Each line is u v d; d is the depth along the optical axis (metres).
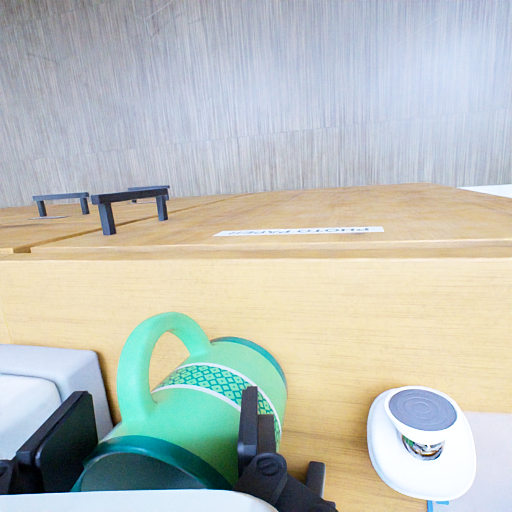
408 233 0.241
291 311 0.221
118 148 1.211
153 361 0.262
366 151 1.007
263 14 0.981
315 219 0.347
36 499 0.083
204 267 0.229
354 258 0.203
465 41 0.878
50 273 0.265
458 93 0.911
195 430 0.146
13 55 1.220
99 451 0.140
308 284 0.213
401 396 0.182
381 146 0.993
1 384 0.220
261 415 0.145
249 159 1.102
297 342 0.226
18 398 0.206
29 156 1.317
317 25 0.953
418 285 0.196
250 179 1.119
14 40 1.203
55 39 1.163
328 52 0.964
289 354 0.230
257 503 0.082
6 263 0.274
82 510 0.080
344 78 0.971
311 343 0.223
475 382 0.203
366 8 0.914
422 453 0.166
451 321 0.197
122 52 1.116
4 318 0.292
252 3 0.980
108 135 1.208
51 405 0.220
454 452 0.178
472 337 0.196
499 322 0.190
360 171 1.026
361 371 0.220
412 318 0.202
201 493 0.084
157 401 0.162
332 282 0.209
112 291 0.254
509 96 0.885
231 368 0.194
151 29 1.072
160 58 1.089
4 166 1.361
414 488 0.176
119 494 0.084
